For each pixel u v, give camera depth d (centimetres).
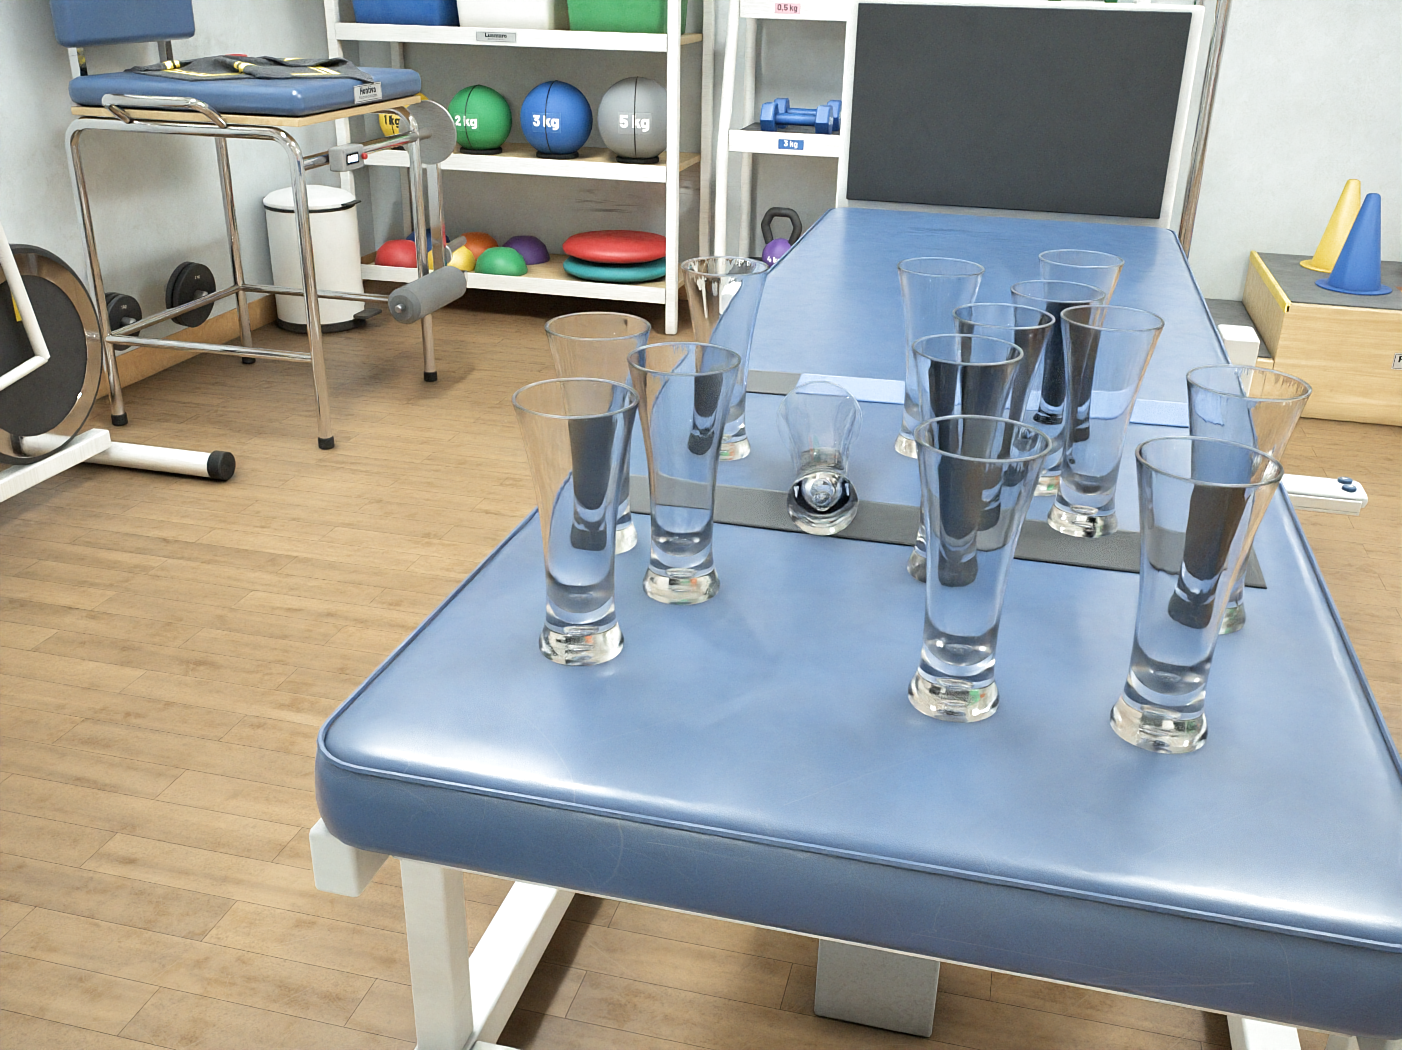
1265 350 317.8
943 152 231.7
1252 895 62.4
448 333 368.4
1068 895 62.9
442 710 76.2
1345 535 248.5
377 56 405.3
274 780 167.5
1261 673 82.2
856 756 72.7
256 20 352.3
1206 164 358.9
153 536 236.5
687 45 380.8
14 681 188.7
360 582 220.9
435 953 110.7
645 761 71.8
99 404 304.4
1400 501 265.3
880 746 73.6
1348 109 345.1
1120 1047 128.9
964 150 230.7
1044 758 72.9
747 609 88.9
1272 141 352.6
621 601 89.6
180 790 165.0
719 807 68.1
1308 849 65.8
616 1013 131.6
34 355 240.6
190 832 157.2
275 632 204.0
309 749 174.2
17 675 190.3
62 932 140.7
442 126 307.9
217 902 145.7
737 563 95.7
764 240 397.8
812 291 175.7
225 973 135.6
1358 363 306.3
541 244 401.7
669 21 338.3
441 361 342.7
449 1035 114.2
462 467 271.8
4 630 202.7
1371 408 309.5
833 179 385.5
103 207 303.0
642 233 390.2
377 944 140.1
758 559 96.4
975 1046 128.6
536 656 82.3
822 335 154.9
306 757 172.4
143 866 151.2
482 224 418.5
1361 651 205.8
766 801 68.6
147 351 323.5
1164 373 143.3
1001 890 63.8
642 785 69.7
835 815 67.6
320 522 243.9
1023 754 73.2
